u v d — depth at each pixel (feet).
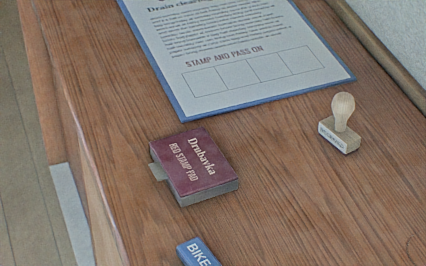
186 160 2.936
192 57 3.495
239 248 2.706
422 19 3.178
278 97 3.296
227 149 3.078
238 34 3.629
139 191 2.907
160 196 2.888
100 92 3.339
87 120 3.204
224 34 3.628
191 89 3.326
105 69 3.459
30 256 6.640
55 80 6.279
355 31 3.677
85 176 4.426
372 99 3.309
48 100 6.511
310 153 3.062
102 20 3.745
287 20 3.716
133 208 2.844
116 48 3.576
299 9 3.820
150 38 3.603
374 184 2.937
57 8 3.821
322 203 2.864
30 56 6.188
